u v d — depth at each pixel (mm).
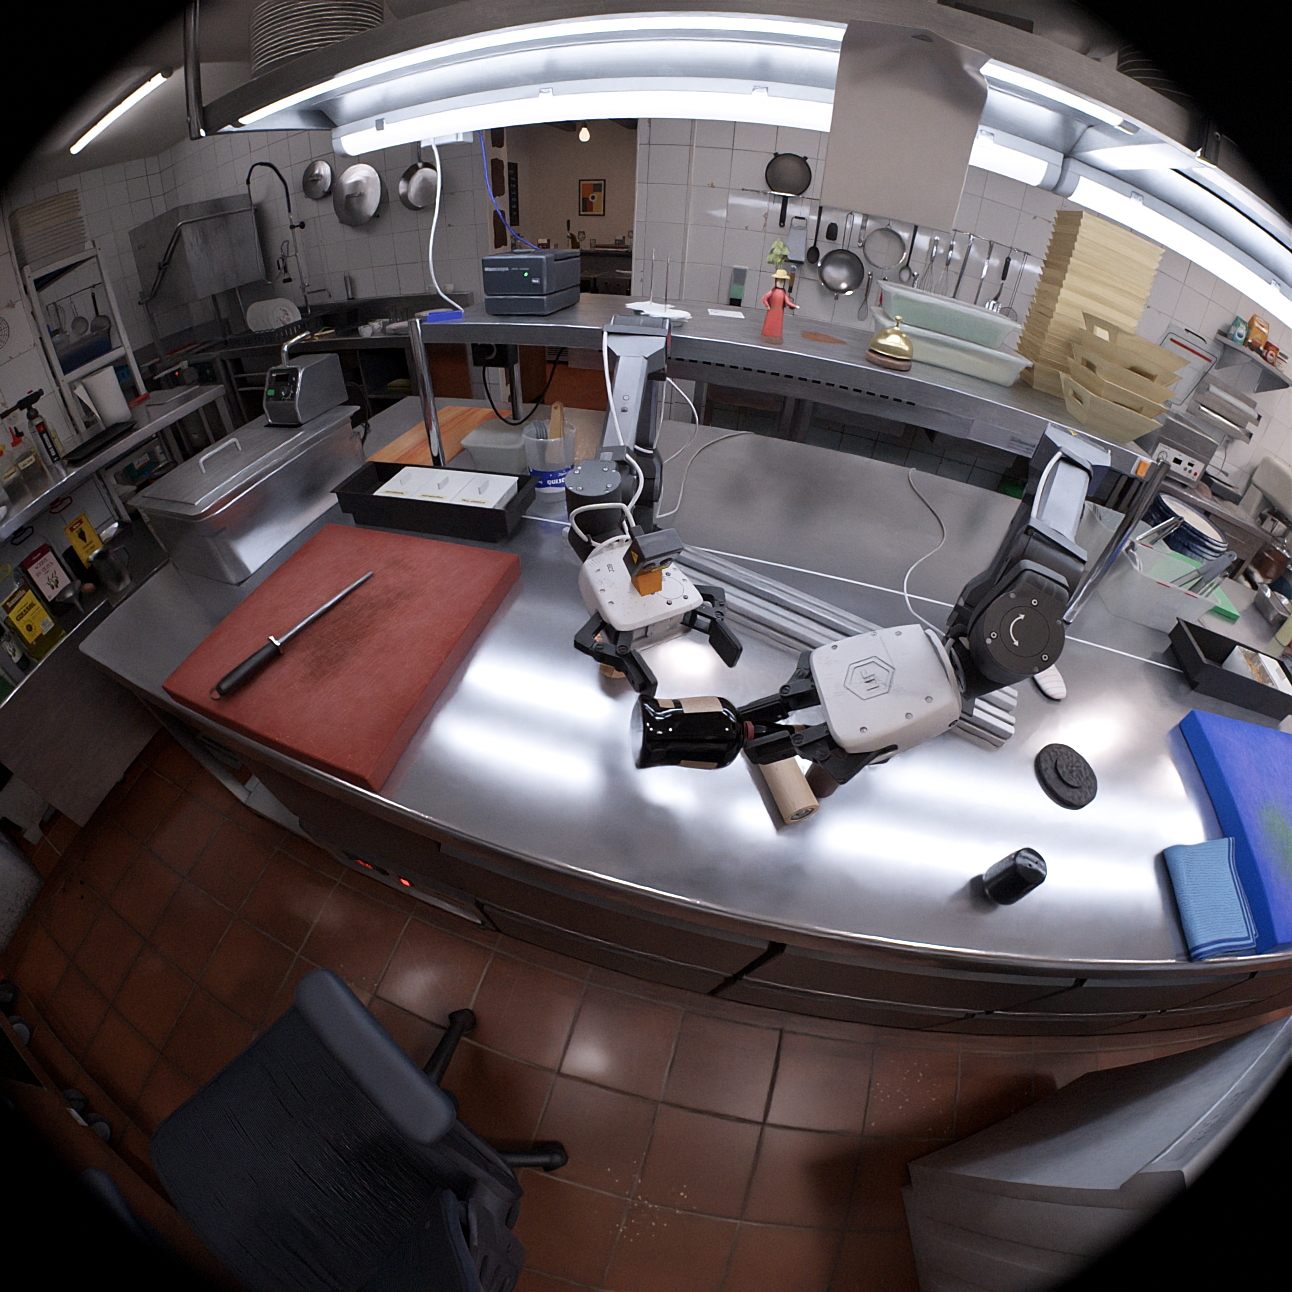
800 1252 658
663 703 402
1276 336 1265
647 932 735
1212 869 505
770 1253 664
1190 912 460
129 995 903
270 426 1159
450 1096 682
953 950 504
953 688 340
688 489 1243
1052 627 279
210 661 725
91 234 1914
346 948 1147
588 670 811
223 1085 497
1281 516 1581
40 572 1111
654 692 444
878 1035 1037
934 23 221
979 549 1137
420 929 1212
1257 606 1096
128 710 1257
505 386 3131
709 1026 1077
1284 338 1238
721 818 639
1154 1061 621
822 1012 965
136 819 1298
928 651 364
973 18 202
